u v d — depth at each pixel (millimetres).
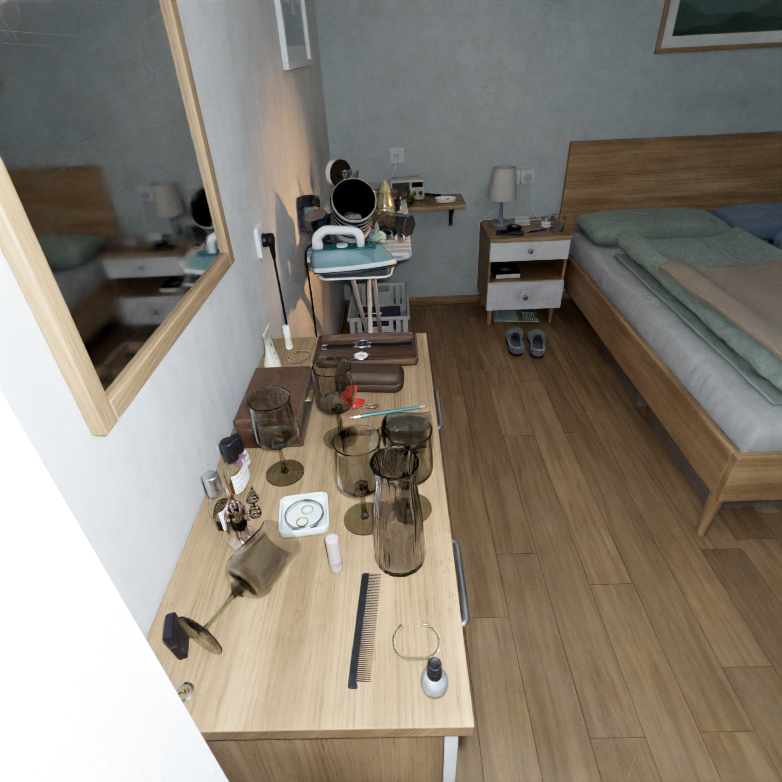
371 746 653
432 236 3195
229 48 1182
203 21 1024
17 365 497
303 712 620
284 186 1710
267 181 1487
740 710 1315
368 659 670
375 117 2819
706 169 2928
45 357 536
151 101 766
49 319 518
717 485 1623
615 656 1444
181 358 865
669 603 1569
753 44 2609
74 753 203
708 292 1893
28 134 506
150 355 715
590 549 1747
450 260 3284
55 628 194
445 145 2899
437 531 841
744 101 2773
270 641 697
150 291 742
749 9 2538
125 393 648
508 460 2136
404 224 1845
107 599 226
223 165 1112
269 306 1458
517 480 2036
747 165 2916
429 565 787
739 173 2940
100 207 625
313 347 1381
